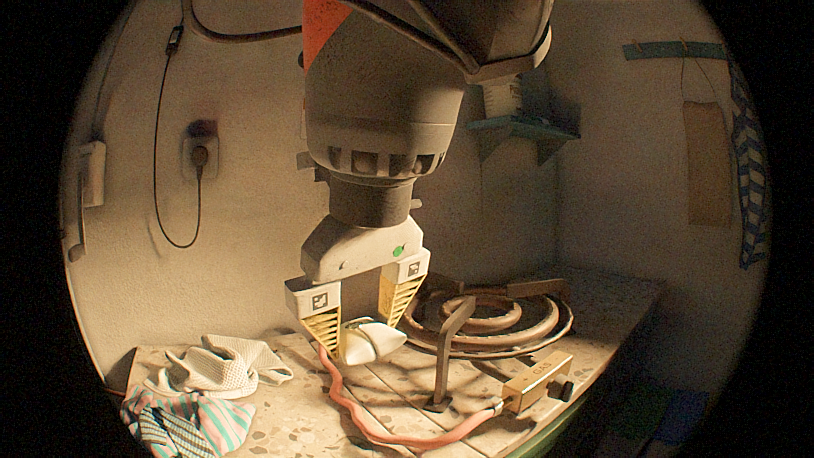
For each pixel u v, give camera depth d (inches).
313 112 7.27
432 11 5.12
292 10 23.38
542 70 44.20
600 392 19.67
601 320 24.40
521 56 6.55
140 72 15.56
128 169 16.51
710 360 20.90
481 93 36.67
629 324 22.14
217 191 21.86
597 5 33.27
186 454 6.86
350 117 6.81
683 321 27.48
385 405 15.94
